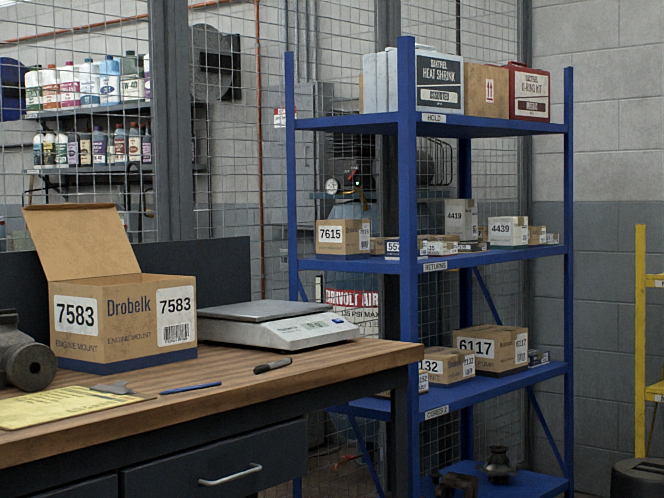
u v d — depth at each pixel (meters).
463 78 2.890
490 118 2.997
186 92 2.662
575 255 4.065
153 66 2.585
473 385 3.109
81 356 2.135
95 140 5.698
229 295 2.754
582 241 4.042
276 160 4.916
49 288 2.195
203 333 2.483
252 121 5.190
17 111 6.249
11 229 6.686
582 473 4.105
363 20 4.686
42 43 6.331
